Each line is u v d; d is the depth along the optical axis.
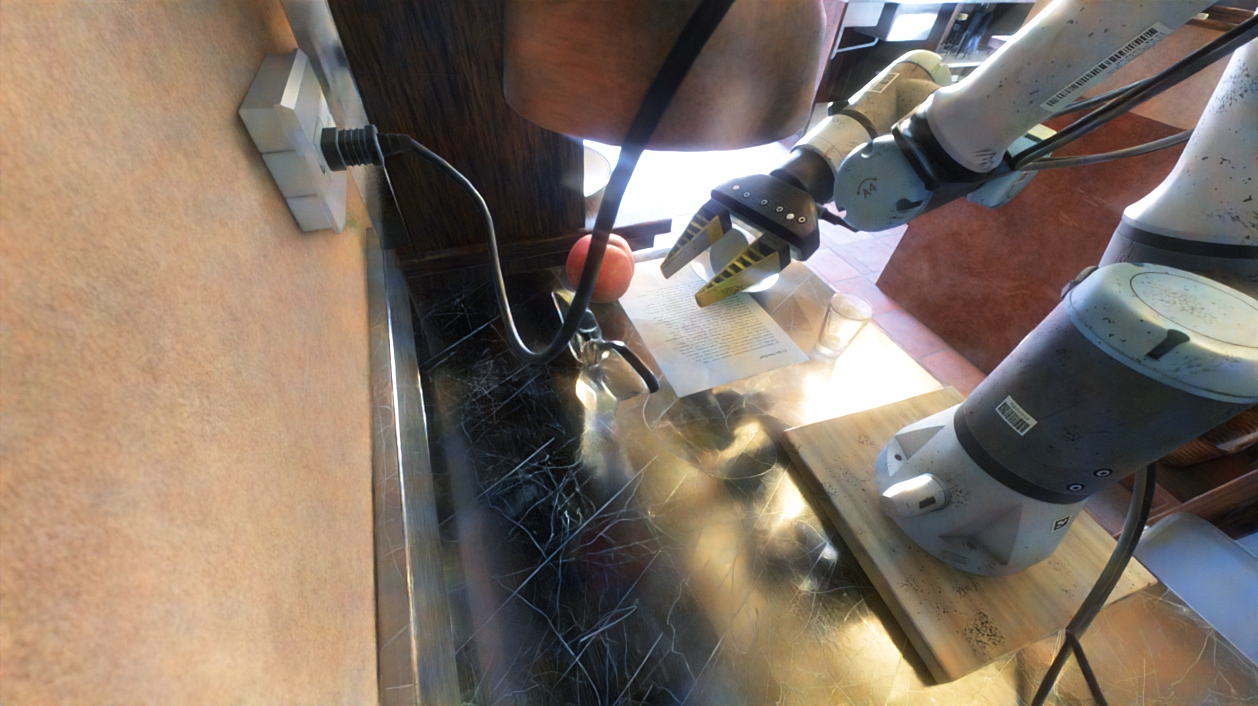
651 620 0.315
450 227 0.661
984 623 0.307
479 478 0.382
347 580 0.208
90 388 0.102
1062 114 0.350
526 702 0.280
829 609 0.325
